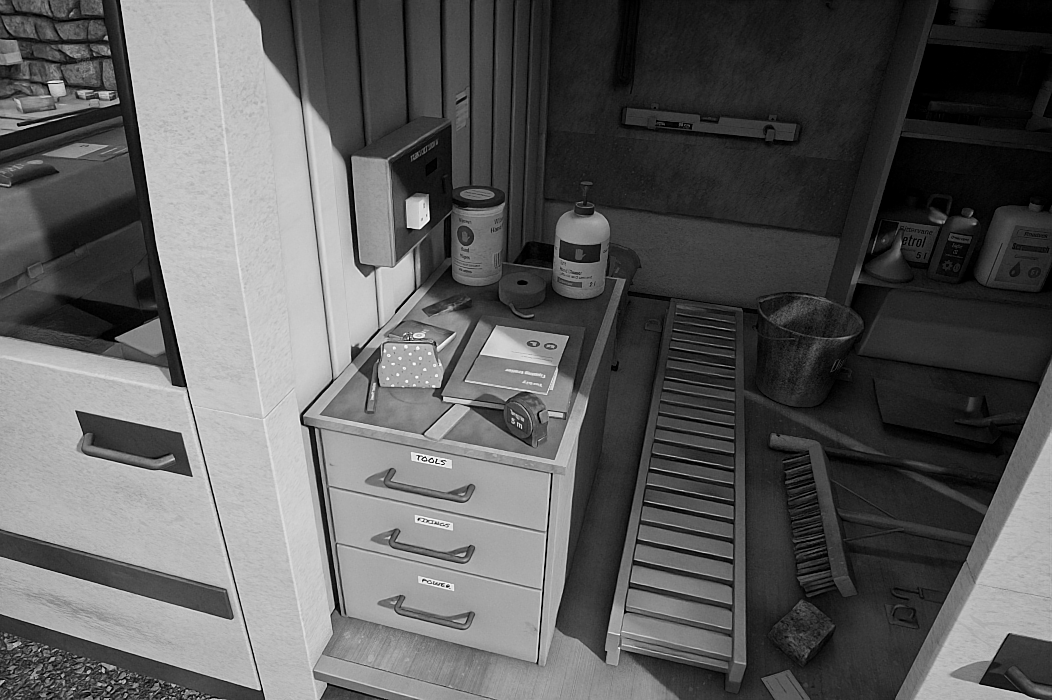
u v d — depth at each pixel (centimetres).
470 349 134.5
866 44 221.4
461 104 172.9
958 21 193.3
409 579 132.6
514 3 202.3
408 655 137.5
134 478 118.4
